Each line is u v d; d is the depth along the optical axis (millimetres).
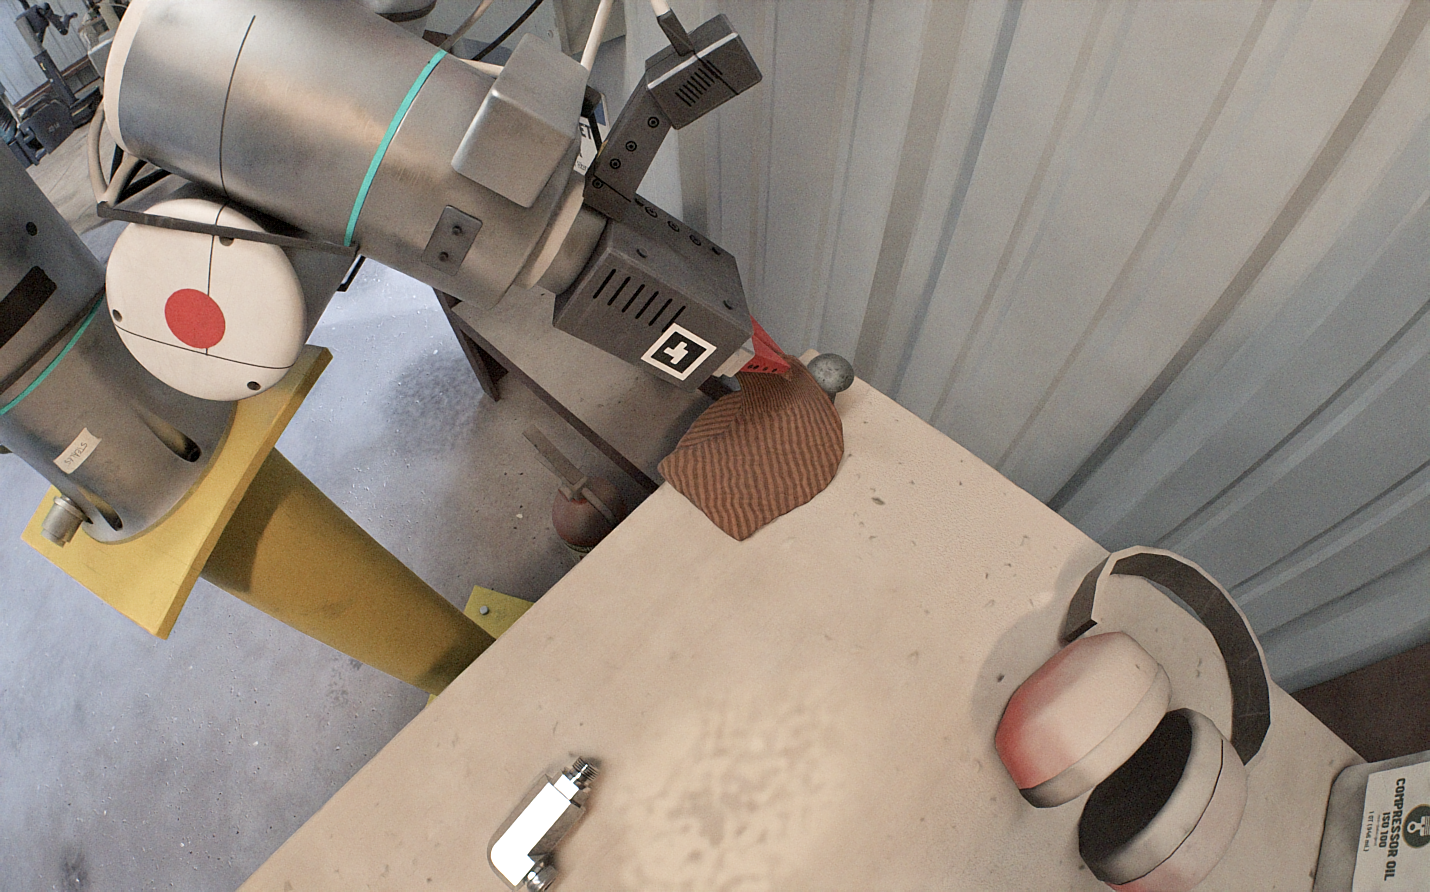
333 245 204
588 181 244
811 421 376
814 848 260
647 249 265
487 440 1491
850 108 500
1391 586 371
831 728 292
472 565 1306
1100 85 332
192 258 184
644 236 271
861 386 411
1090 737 212
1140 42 289
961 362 619
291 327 221
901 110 460
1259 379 372
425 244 214
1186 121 301
